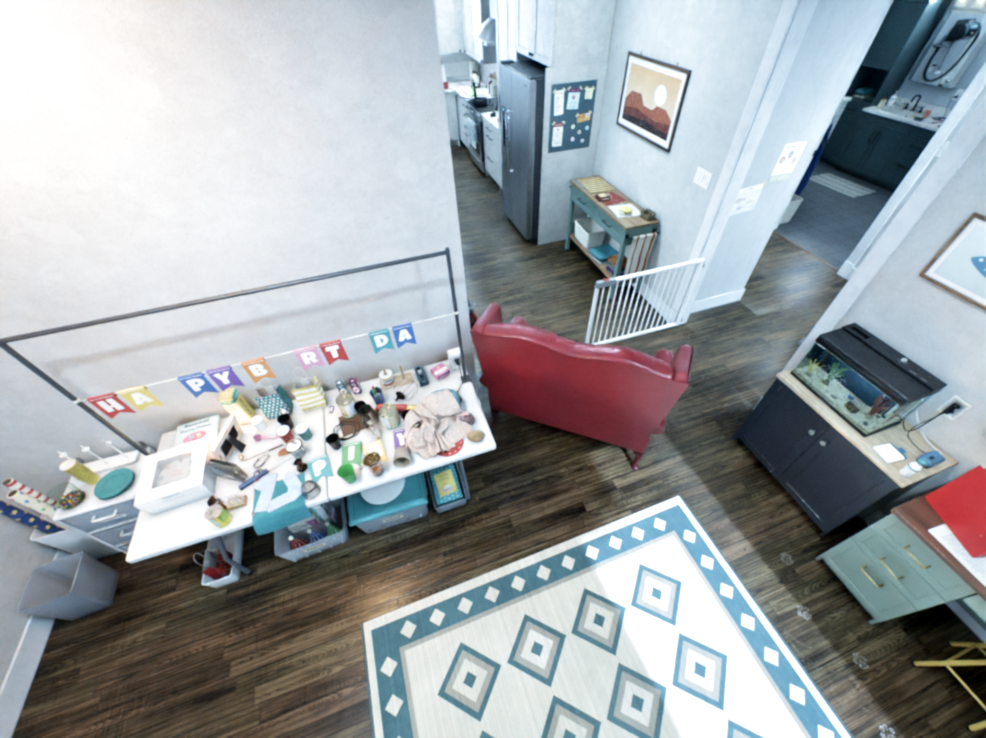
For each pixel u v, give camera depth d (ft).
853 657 6.959
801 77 8.777
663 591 7.719
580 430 9.185
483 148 20.845
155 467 6.629
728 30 8.672
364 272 6.780
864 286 7.392
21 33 3.860
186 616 7.621
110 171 4.782
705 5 9.033
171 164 4.927
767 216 11.496
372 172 5.744
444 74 23.501
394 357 8.333
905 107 19.001
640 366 6.715
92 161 4.667
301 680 6.913
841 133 20.871
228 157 5.067
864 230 16.921
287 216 5.774
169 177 5.009
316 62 4.718
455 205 6.495
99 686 6.919
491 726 6.442
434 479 9.168
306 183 5.561
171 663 7.120
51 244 5.082
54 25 3.892
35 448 7.020
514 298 14.225
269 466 7.066
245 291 5.520
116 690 6.876
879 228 13.208
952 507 5.978
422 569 8.101
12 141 4.340
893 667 6.852
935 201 6.209
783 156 10.150
